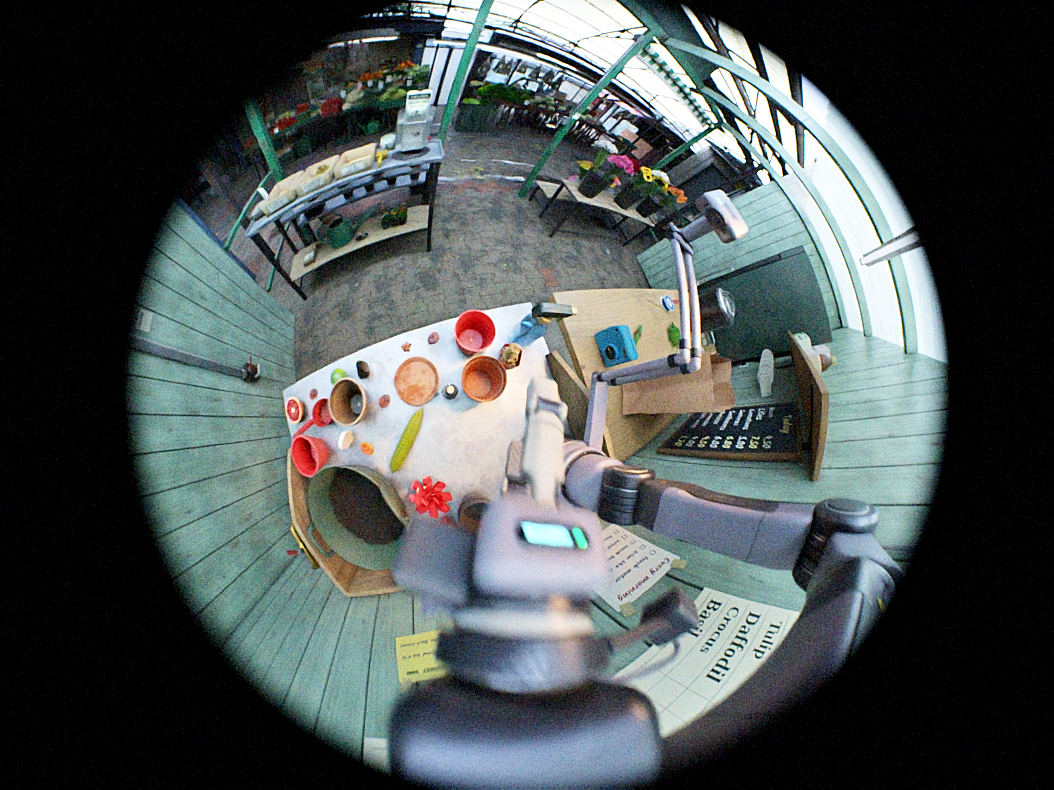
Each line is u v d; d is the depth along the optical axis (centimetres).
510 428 62.1
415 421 49.1
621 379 48.0
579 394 59.5
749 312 91.6
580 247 197.0
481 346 60.1
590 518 5.3
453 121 143.5
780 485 20.5
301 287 83.4
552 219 188.1
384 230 92.9
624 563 29.9
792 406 34.9
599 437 50.2
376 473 42.8
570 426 69.2
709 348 118.0
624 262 224.6
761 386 56.6
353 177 34.2
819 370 23.9
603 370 72.5
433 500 49.3
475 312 51.9
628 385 73.0
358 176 35.8
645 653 8.8
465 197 149.9
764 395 55.7
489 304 152.4
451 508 52.6
